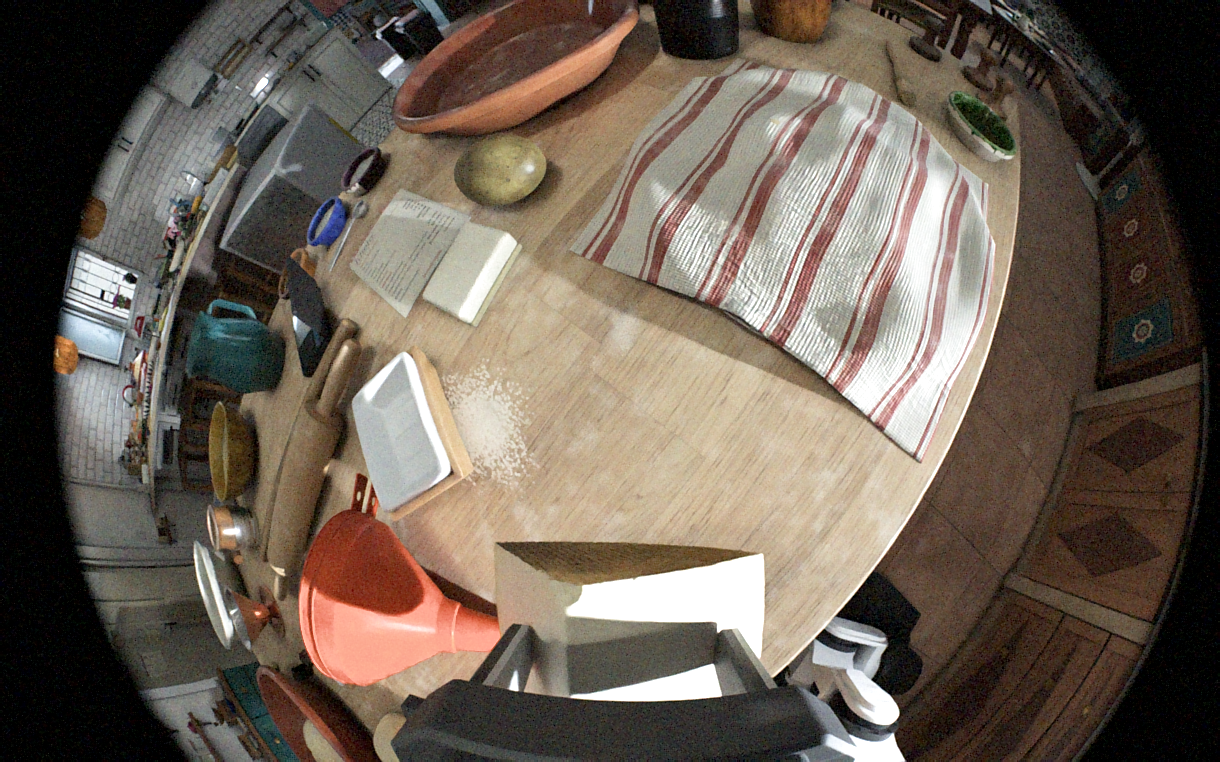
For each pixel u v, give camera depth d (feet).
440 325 1.064
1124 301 1.562
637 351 0.924
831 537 0.767
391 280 1.148
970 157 0.778
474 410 0.993
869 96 0.807
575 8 1.086
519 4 1.068
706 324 0.900
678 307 0.920
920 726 1.993
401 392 0.969
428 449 0.917
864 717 1.034
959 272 0.703
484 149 0.856
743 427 0.849
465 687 0.221
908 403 0.757
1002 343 2.918
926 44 0.784
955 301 0.687
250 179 2.254
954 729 1.511
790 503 0.802
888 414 0.768
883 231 0.679
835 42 0.953
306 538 1.060
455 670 0.900
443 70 1.193
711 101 0.913
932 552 2.851
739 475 0.836
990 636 2.083
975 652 2.134
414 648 0.650
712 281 0.828
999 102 0.657
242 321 1.026
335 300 1.231
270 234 2.637
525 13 1.122
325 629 0.494
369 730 0.939
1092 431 1.895
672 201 0.872
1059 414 2.534
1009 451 2.745
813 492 0.794
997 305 0.723
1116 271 1.742
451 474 0.858
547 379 0.962
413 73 1.087
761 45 1.012
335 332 1.090
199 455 3.999
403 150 1.309
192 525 3.414
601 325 0.953
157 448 2.844
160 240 3.040
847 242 0.724
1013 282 2.924
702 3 0.740
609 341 0.942
